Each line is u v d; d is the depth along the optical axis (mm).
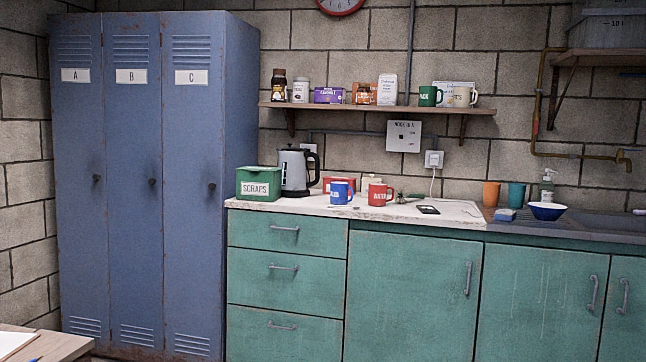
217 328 2047
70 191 2141
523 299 1638
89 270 2176
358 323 1802
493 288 1658
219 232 1981
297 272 1836
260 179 1850
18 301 2113
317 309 1836
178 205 2012
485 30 2007
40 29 2124
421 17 2064
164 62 1936
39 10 2111
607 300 1570
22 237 2109
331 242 1784
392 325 1769
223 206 1982
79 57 2033
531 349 1654
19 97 2041
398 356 1780
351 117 2201
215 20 1857
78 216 2149
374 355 1804
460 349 1717
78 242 2169
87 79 2038
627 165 1740
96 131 2063
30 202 2139
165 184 2014
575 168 1993
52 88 2090
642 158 1926
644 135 1913
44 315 2267
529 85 1994
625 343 1575
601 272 1563
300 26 2202
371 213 1726
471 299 1682
